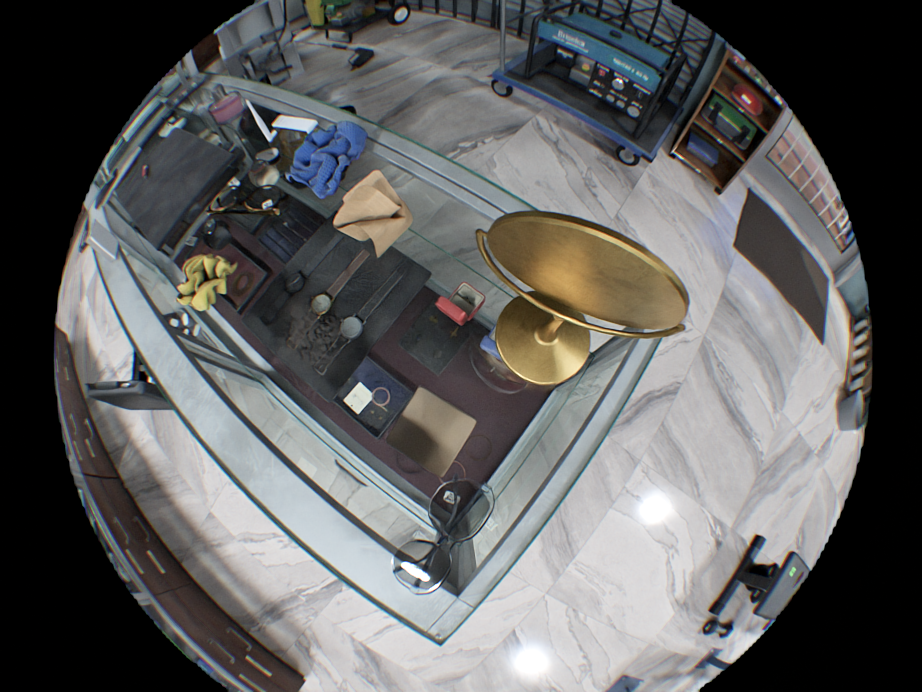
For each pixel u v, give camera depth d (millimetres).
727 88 1085
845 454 1287
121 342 1407
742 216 1579
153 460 1287
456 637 1171
